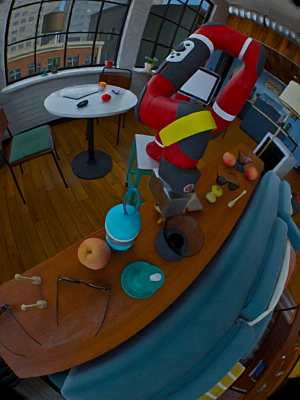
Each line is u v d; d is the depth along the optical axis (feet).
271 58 5.306
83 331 0.724
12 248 2.547
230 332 0.699
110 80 4.661
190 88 1.801
